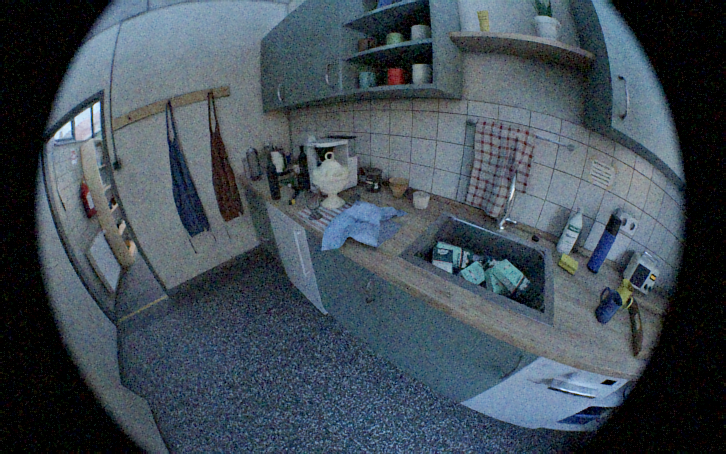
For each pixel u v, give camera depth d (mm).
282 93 1200
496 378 428
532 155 600
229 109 1357
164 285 1218
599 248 388
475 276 695
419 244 719
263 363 971
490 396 469
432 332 586
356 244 736
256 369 919
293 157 2025
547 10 209
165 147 1030
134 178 864
